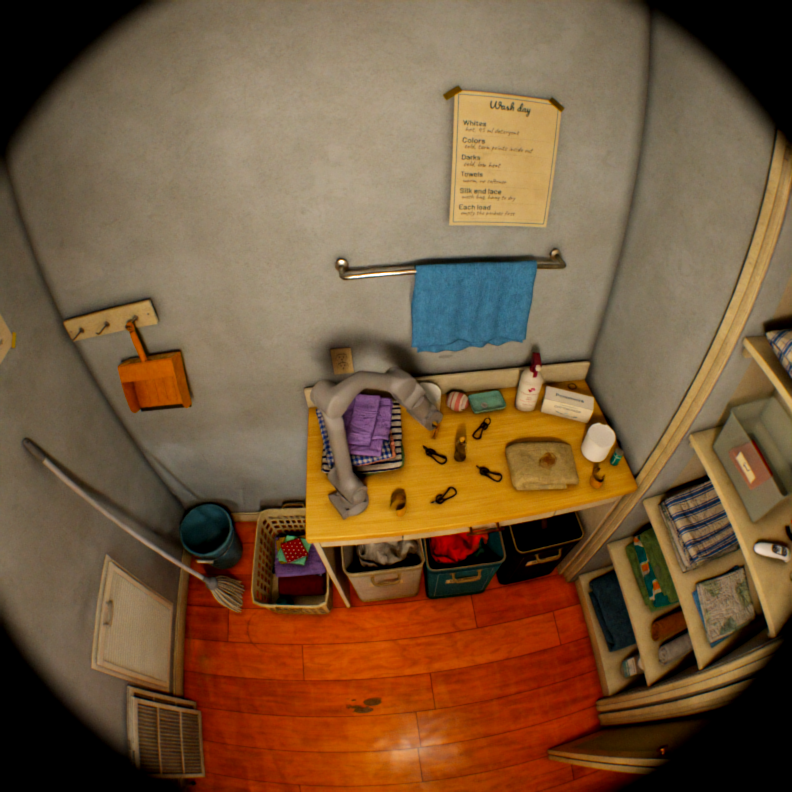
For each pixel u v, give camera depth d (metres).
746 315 0.701
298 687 1.526
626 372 1.320
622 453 1.273
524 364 1.571
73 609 0.942
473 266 1.136
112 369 1.354
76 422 1.220
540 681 1.495
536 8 0.678
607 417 1.482
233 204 1.023
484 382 1.561
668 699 0.868
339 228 1.124
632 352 1.268
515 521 1.316
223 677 1.527
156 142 0.842
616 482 1.261
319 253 1.171
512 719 1.371
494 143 0.958
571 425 1.449
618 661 1.405
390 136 0.948
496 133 0.937
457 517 1.221
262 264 1.170
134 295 1.162
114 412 1.508
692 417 0.953
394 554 1.671
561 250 1.232
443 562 1.639
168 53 0.666
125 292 1.147
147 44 0.626
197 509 1.950
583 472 1.302
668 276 1.006
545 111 0.888
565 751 1.046
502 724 1.358
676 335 1.013
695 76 0.605
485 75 0.834
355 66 0.798
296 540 1.950
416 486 1.306
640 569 1.350
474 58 0.798
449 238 1.180
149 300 1.156
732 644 0.787
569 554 1.766
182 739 1.133
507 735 1.312
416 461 1.374
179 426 1.612
